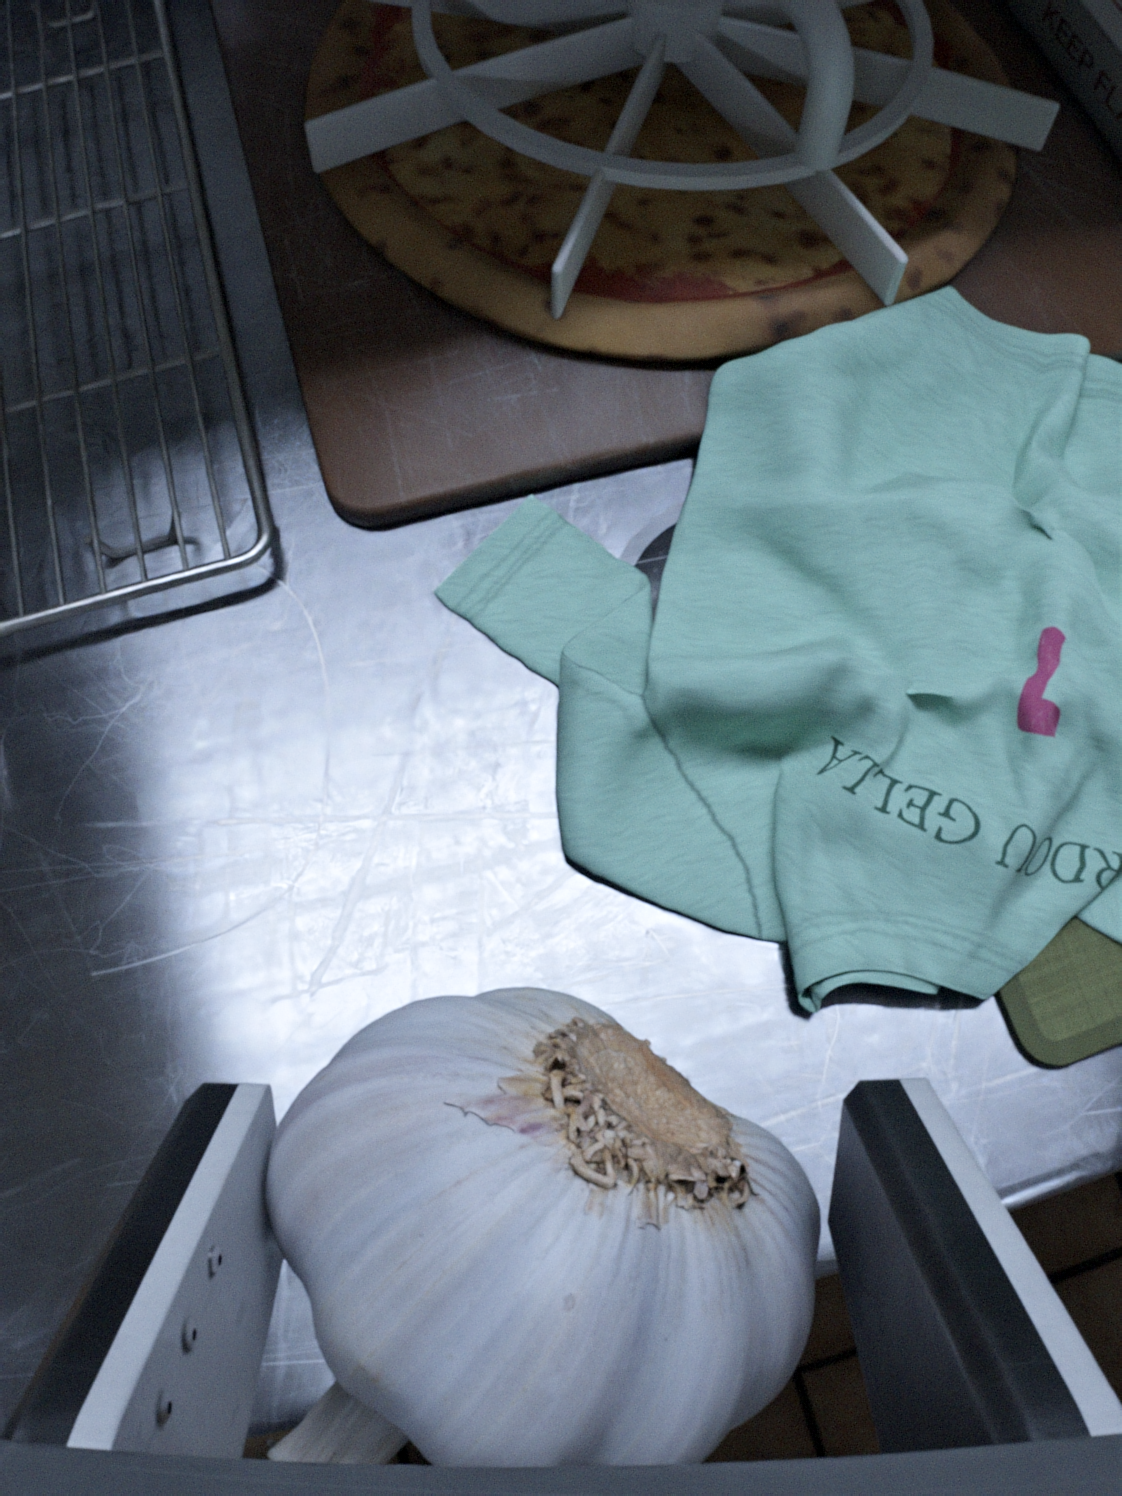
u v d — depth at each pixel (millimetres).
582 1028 124
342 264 506
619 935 417
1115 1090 400
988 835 402
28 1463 59
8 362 501
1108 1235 1207
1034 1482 58
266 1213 120
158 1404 83
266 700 445
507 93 510
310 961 411
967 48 547
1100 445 493
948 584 430
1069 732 409
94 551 443
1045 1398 77
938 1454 60
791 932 406
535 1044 120
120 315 511
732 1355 109
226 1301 104
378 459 469
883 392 475
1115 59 540
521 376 485
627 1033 129
